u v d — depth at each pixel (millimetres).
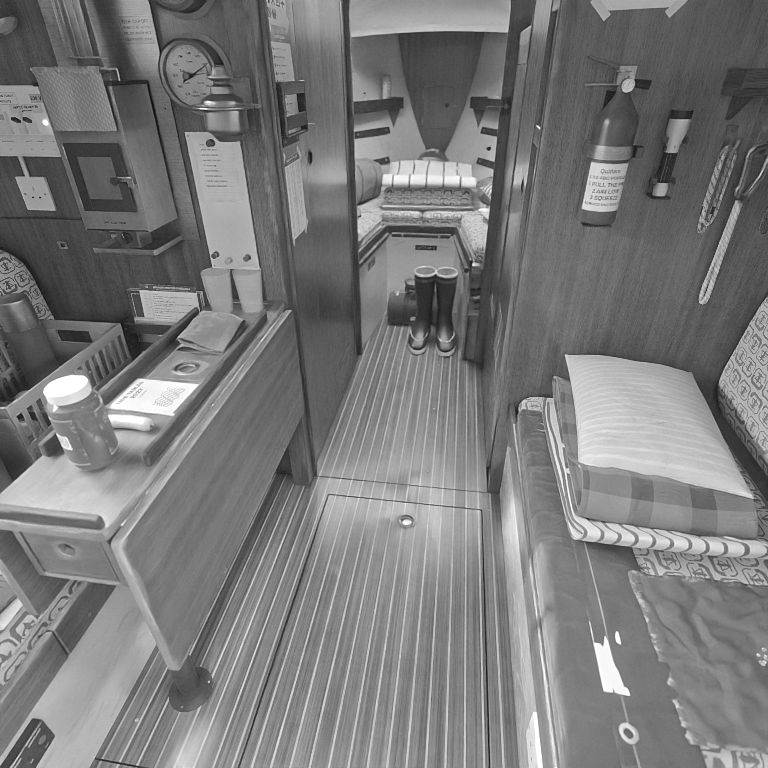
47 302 1517
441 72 3305
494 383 1700
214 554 956
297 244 1412
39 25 1107
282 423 1305
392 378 2297
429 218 2649
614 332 1296
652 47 967
